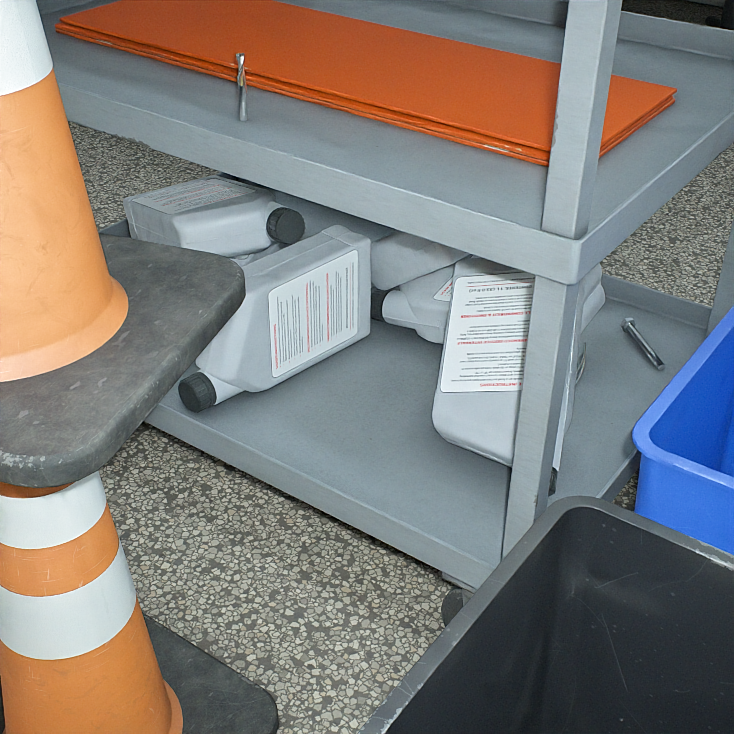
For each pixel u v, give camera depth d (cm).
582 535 67.2
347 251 119.9
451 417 107.6
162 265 78.5
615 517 65.3
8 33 58.7
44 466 59.5
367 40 114.8
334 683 105.8
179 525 124.7
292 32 116.8
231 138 87.1
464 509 103.3
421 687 54.3
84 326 68.6
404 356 125.9
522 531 88.9
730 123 93.3
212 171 210.8
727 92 106.5
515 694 68.5
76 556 80.3
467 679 59.8
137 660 89.5
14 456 59.6
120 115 94.0
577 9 64.9
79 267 67.3
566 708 75.0
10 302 64.4
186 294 75.0
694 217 196.2
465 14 128.8
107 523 83.0
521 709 70.6
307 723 101.8
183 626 111.8
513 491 87.3
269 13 122.9
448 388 109.3
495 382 107.2
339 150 92.7
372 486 106.0
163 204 127.9
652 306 135.2
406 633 111.4
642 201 80.3
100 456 61.4
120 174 208.9
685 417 80.2
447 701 58.2
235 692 102.1
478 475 107.7
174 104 101.6
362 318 126.8
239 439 112.1
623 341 129.4
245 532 123.9
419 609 114.2
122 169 210.9
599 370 124.0
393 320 128.8
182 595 115.5
